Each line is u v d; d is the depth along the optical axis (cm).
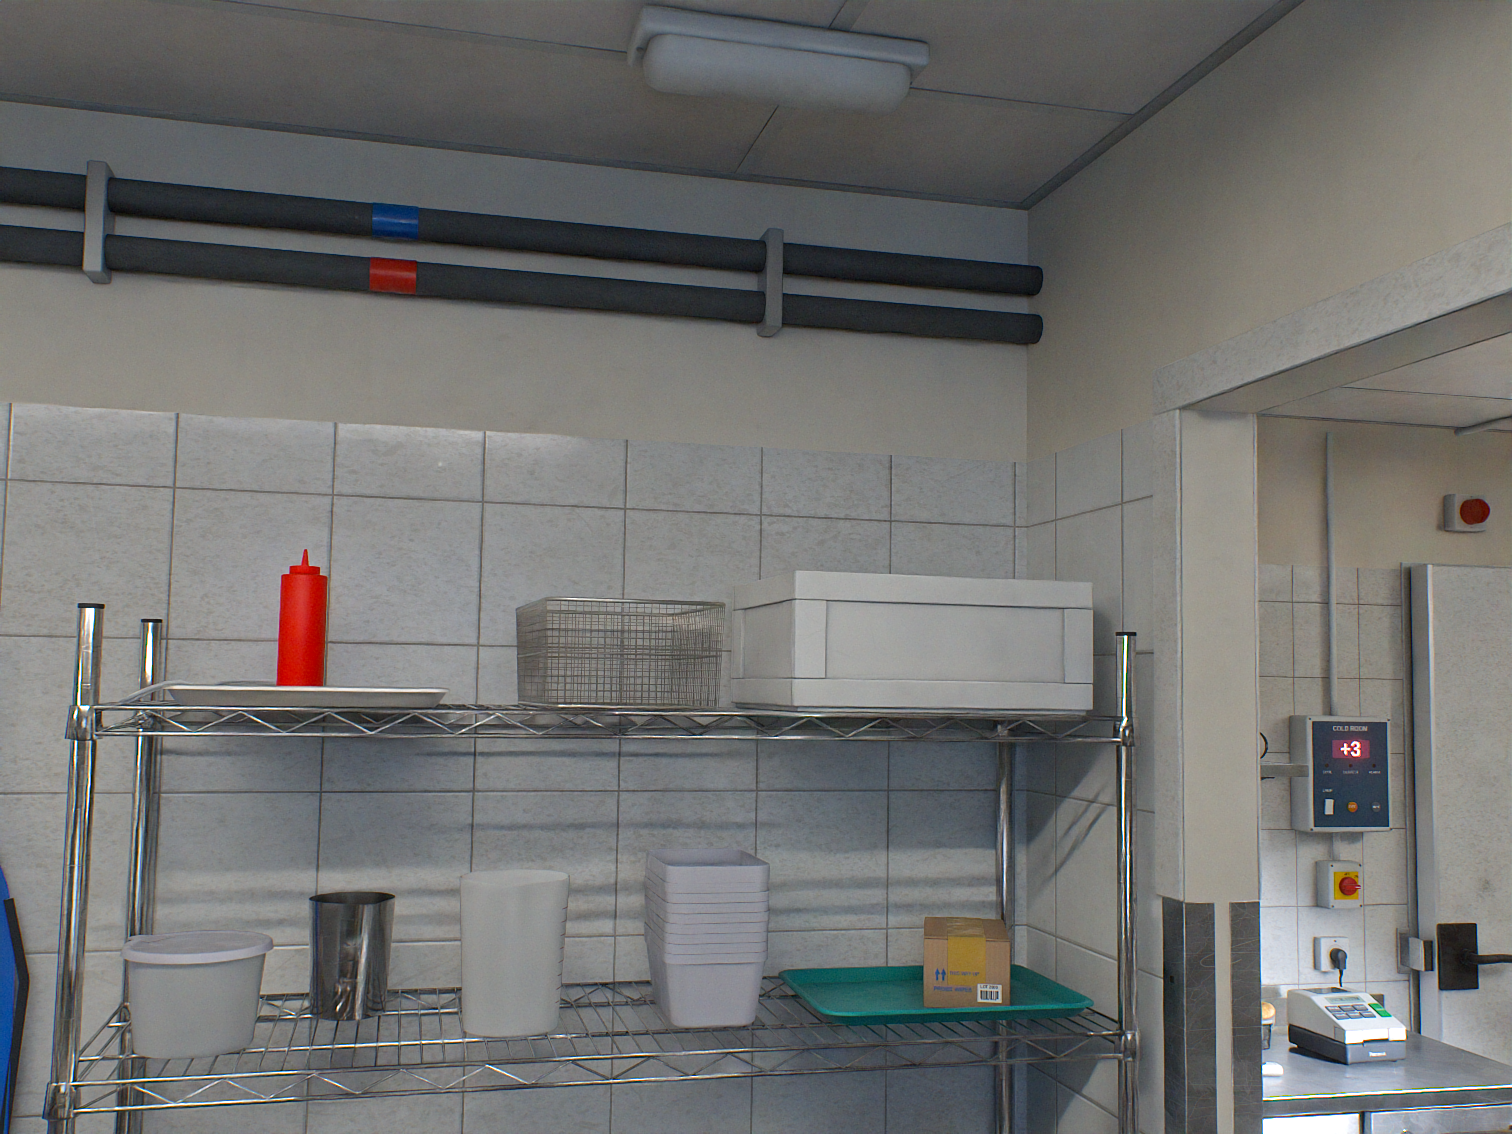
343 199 198.3
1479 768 383.6
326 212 192.1
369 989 174.2
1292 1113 306.7
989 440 219.4
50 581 185.8
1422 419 388.4
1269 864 376.6
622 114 189.6
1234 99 168.1
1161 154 184.0
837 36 163.6
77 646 149.5
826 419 213.2
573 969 198.4
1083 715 179.5
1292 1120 306.9
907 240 218.4
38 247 183.3
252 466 192.8
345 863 192.1
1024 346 221.9
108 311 189.8
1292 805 377.7
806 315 208.0
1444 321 134.7
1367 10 145.1
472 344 201.2
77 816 147.9
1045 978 195.9
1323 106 151.5
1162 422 180.1
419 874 194.3
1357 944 381.2
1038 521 215.9
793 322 208.7
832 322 209.6
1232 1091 172.1
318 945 174.0
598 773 201.2
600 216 207.0
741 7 159.4
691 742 204.7
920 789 212.6
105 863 185.0
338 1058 190.2
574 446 203.7
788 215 214.0
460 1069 193.8
